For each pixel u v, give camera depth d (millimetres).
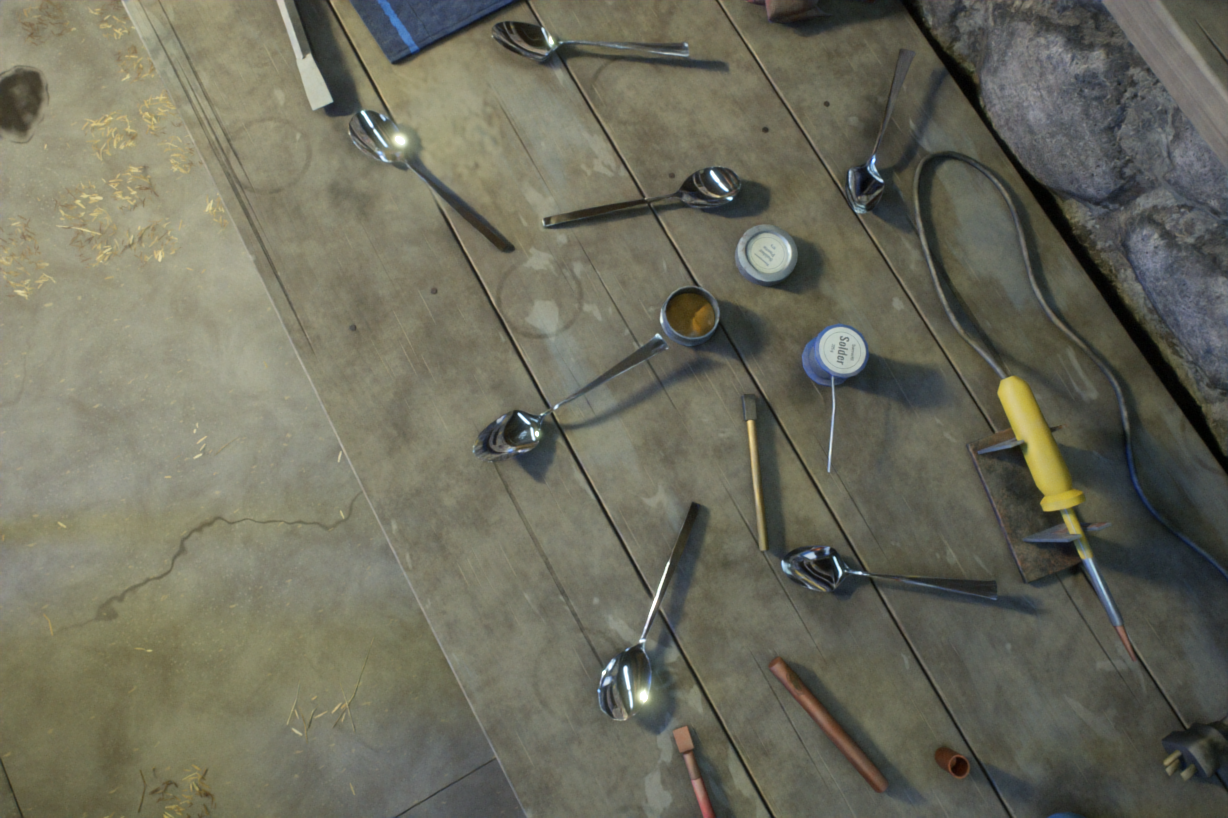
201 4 654
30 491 1416
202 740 1349
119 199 1540
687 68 673
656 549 585
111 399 1460
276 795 1339
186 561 1409
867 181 660
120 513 1419
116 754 1336
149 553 1408
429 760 1368
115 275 1511
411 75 653
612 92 663
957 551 601
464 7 666
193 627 1387
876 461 611
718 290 632
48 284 1498
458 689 1396
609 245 633
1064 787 569
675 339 614
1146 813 570
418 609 1420
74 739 1337
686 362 617
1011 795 566
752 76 676
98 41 1611
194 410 1467
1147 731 582
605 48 671
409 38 656
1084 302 653
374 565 1431
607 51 671
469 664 559
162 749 1342
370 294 611
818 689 572
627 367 595
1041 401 631
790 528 595
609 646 568
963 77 717
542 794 544
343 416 590
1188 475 627
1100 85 578
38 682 1351
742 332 626
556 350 612
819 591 587
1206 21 356
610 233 636
